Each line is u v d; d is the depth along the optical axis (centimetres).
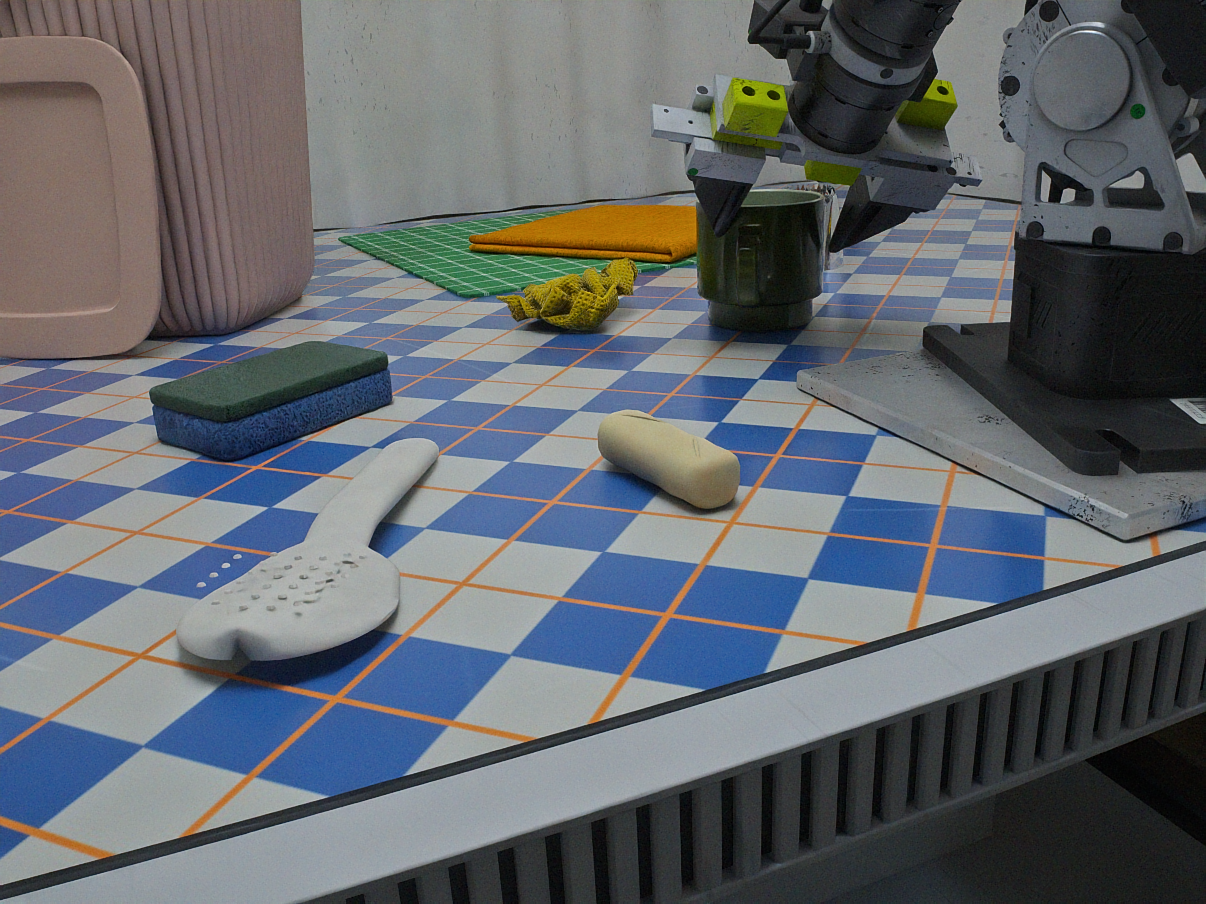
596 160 137.1
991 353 55.1
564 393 59.0
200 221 72.0
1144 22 42.1
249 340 74.3
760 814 29.3
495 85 127.8
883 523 41.2
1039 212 47.8
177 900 24.2
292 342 73.1
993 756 32.5
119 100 66.7
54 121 68.6
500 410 56.7
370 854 25.5
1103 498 39.7
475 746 28.9
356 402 56.5
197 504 46.2
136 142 67.1
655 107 60.5
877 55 54.2
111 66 66.3
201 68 68.5
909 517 41.6
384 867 25.0
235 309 75.4
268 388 52.5
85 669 33.5
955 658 32.5
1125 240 45.6
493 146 129.8
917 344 65.3
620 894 28.1
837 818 30.9
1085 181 46.0
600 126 135.5
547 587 37.5
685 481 42.4
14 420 59.2
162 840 25.7
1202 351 46.8
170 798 27.2
